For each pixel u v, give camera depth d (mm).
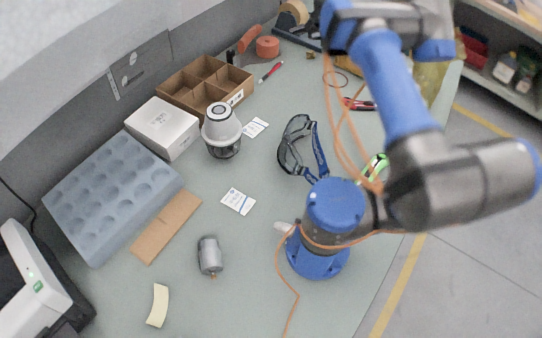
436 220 236
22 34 315
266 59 1000
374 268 601
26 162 637
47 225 641
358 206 451
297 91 908
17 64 327
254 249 627
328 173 708
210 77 850
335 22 313
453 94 935
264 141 793
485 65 2113
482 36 2209
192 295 568
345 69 968
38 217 652
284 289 579
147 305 552
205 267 563
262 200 694
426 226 239
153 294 565
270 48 970
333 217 441
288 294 573
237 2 1030
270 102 878
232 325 537
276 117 843
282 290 578
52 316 424
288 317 547
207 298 566
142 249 614
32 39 330
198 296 567
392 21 317
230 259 614
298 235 563
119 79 784
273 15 1271
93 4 383
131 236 636
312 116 848
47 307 408
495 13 1556
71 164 773
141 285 575
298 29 523
